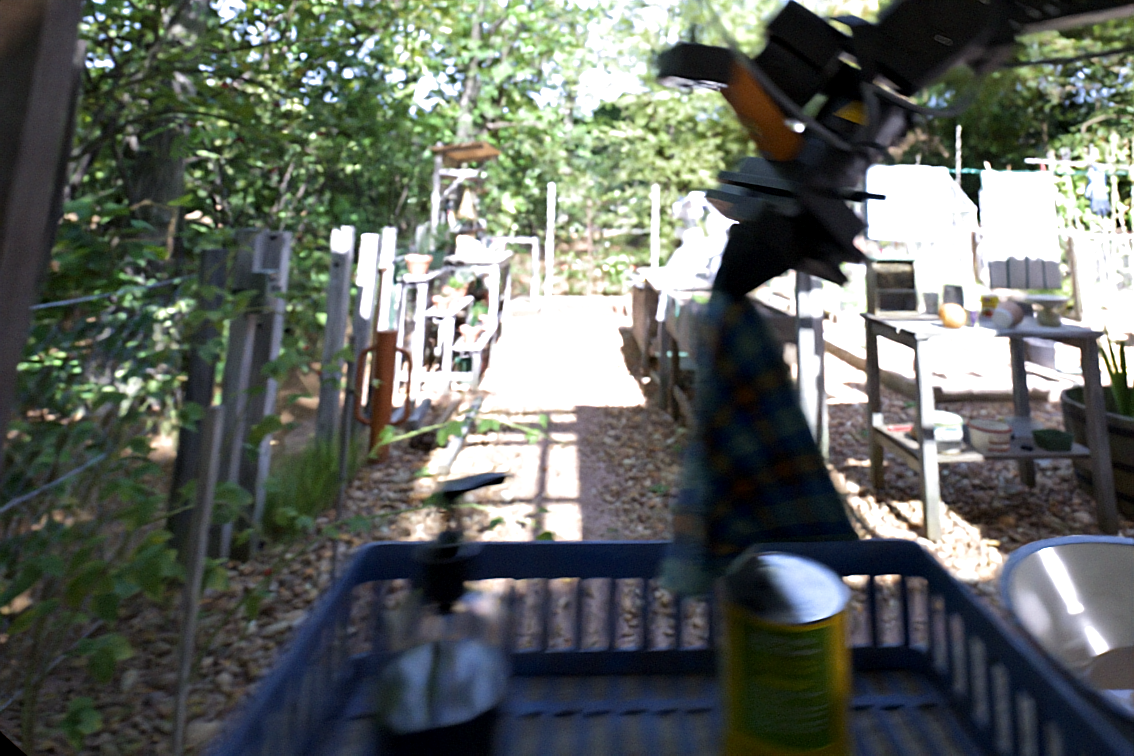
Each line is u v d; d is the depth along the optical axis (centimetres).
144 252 196.4
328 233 694.1
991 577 213.5
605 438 335.8
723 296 40.6
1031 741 40.5
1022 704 43.7
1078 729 31.7
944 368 467.4
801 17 43.8
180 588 197.8
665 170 963.9
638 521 249.5
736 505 43.4
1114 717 33.2
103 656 127.9
